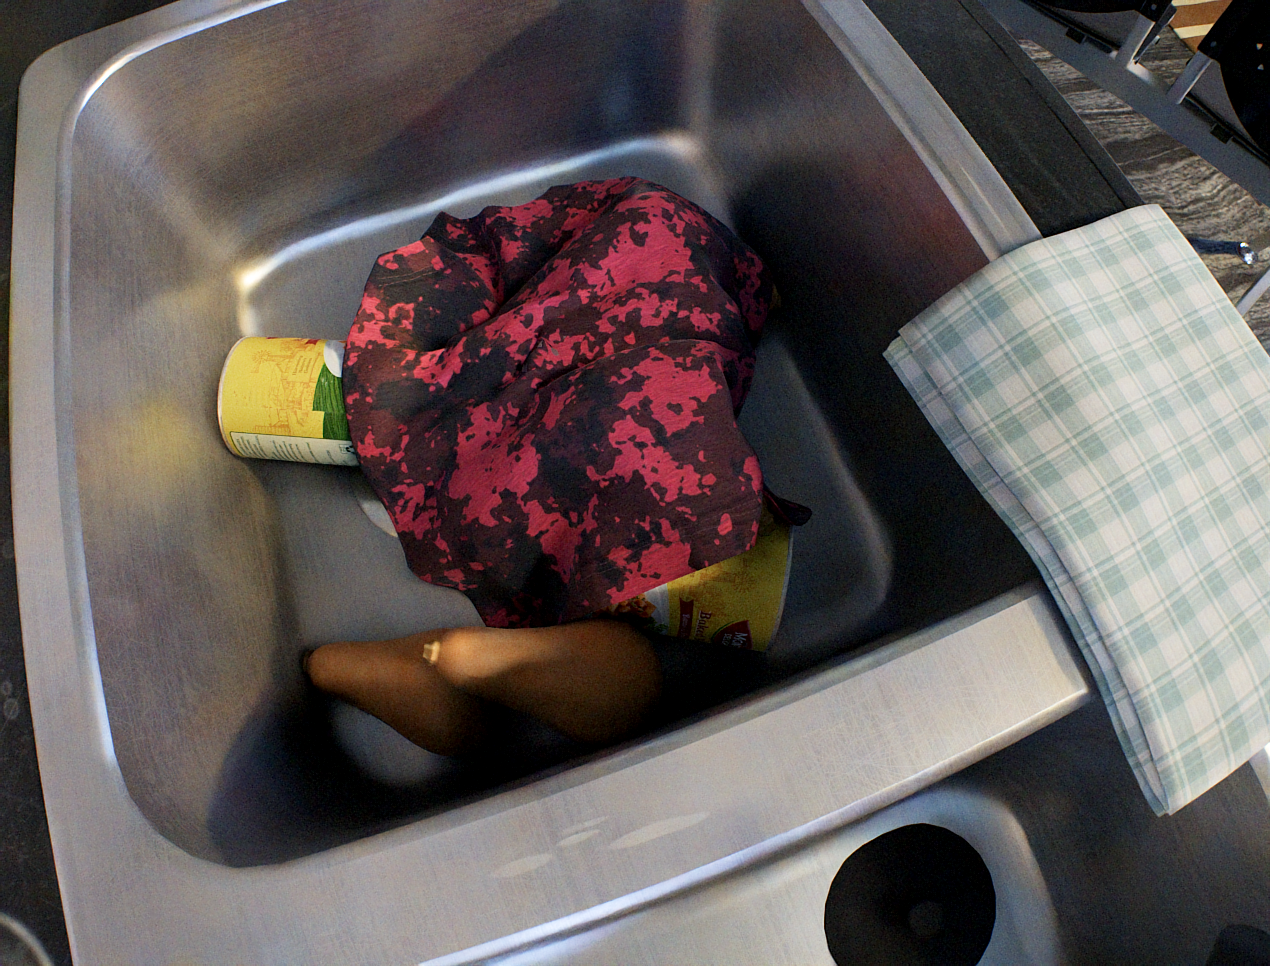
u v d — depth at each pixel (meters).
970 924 0.408
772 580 0.406
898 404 0.444
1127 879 0.345
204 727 0.326
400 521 0.458
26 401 0.298
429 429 0.452
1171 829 0.308
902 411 0.442
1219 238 1.366
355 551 0.484
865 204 0.408
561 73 0.515
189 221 0.476
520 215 0.549
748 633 0.416
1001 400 0.305
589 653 0.391
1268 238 1.230
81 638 0.265
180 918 0.232
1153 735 0.252
